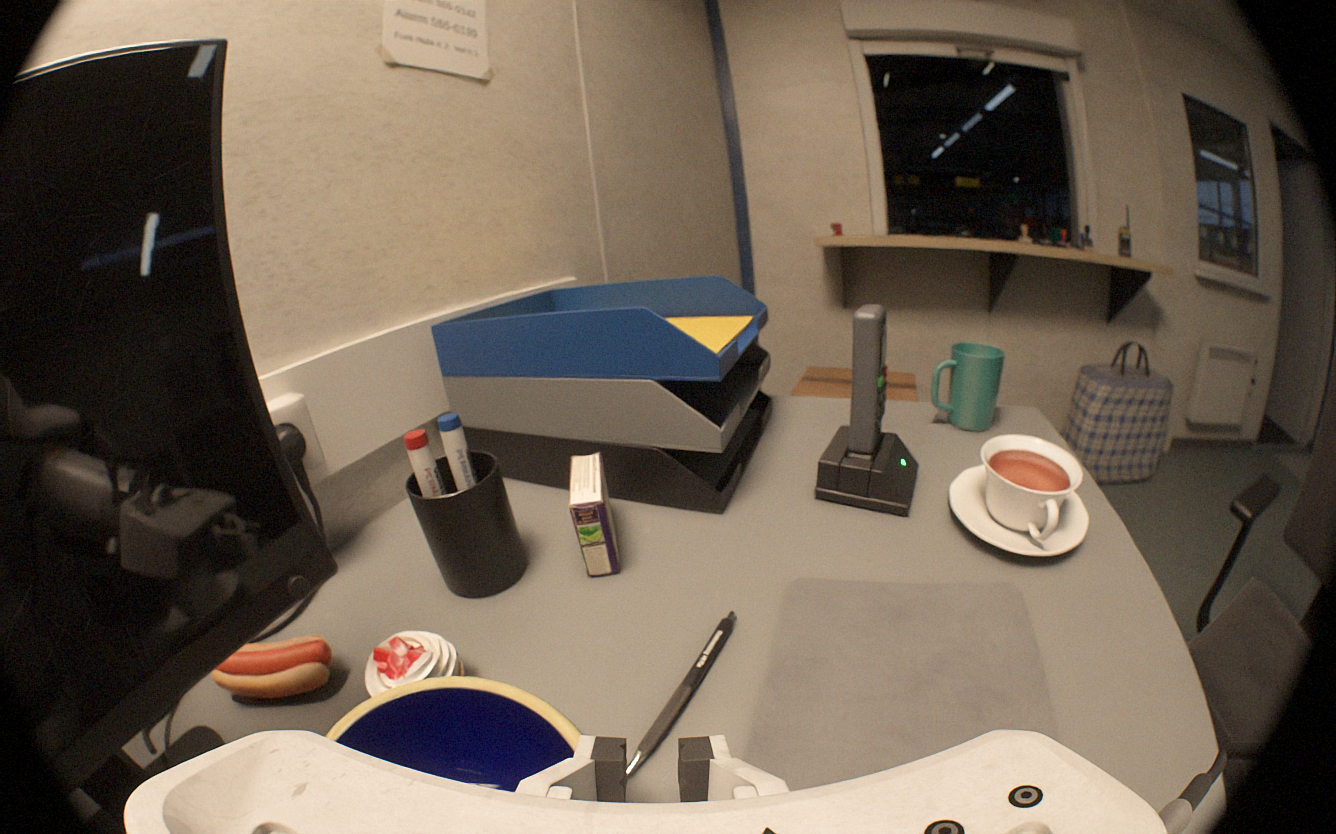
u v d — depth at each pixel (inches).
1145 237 39.78
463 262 22.98
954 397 19.08
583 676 9.77
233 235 11.07
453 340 18.82
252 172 11.16
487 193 23.93
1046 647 7.01
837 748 6.70
